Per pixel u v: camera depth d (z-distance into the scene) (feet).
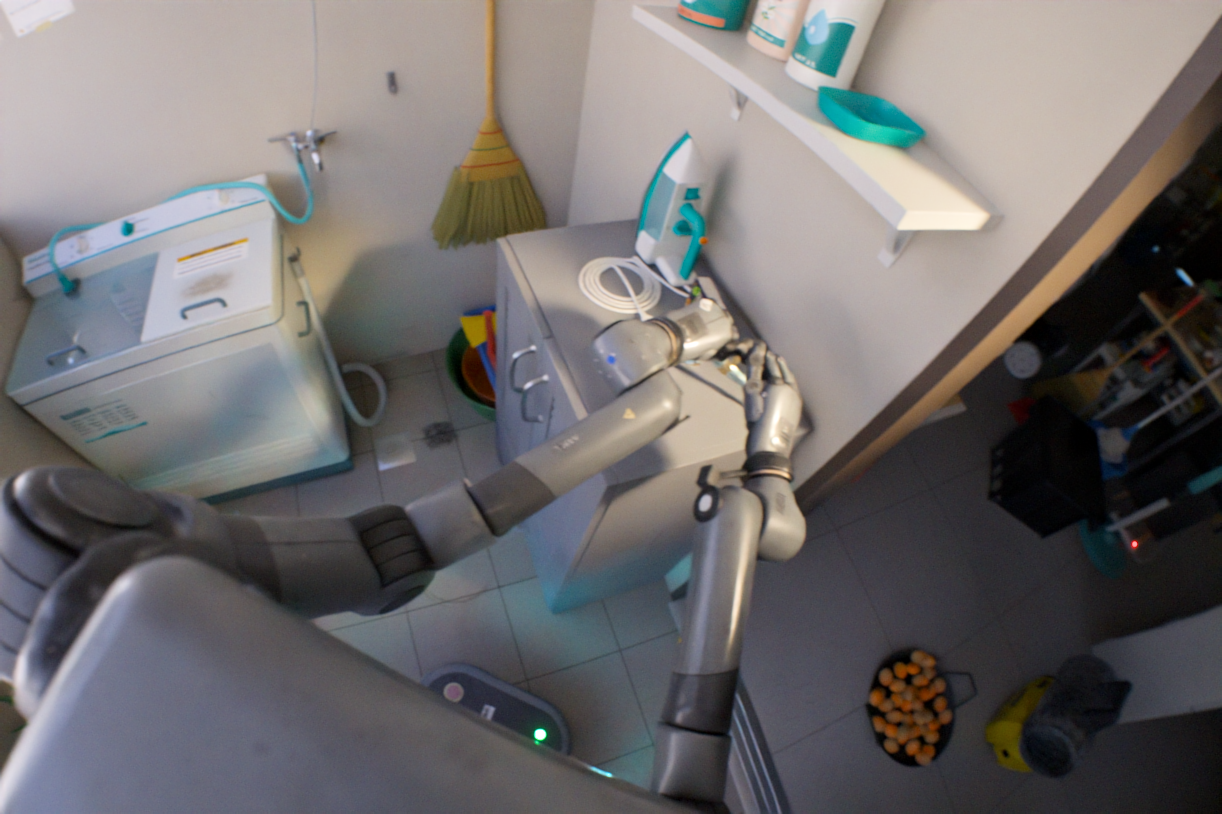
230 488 5.233
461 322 5.863
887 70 1.440
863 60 1.518
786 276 2.473
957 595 5.053
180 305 3.366
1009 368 6.847
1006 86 1.040
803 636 4.896
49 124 2.684
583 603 4.989
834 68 1.423
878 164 1.271
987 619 4.892
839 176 1.900
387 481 5.686
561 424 2.860
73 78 2.502
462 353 6.194
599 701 4.633
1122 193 0.828
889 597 5.071
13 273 3.386
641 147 3.427
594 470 1.698
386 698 0.462
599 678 4.736
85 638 0.444
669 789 1.347
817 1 1.290
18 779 0.361
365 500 5.574
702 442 2.453
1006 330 1.455
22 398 3.147
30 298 3.626
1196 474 4.143
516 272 3.001
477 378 6.323
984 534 5.430
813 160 2.008
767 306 2.702
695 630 1.551
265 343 3.660
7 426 3.190
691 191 2.561
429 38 3.231
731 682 1.468
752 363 1.898
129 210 3.595
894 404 1.987
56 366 3.749
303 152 3.776
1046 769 3.357
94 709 0.402
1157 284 9.499
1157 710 3.445
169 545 0.644
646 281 2.959
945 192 1.241
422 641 4.882
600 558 3.516
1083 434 4.864
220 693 0.420
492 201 4.710
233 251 3.644
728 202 2.731
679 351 1.869
